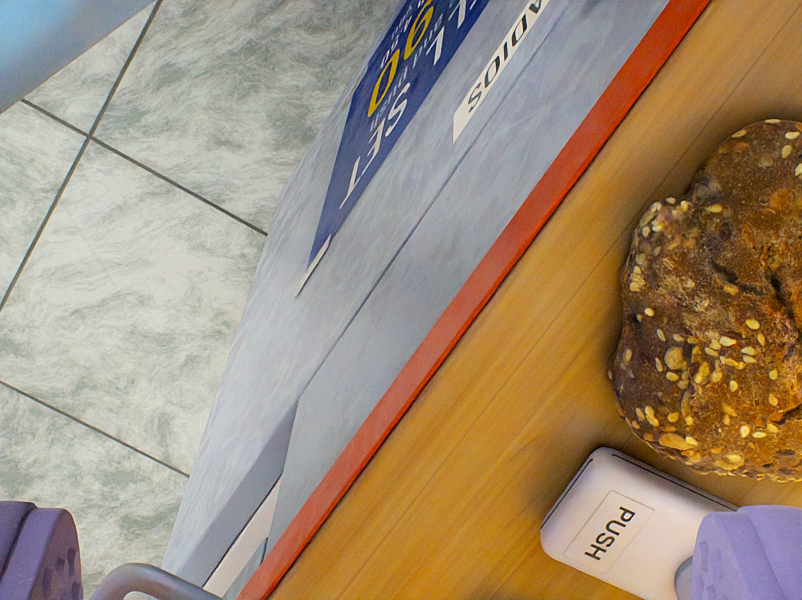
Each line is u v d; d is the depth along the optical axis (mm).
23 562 119
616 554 428
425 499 445
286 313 858
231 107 1345
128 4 129
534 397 422
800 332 363
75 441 1563
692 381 382
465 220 542
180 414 1534
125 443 1560
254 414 774
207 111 1348
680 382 387
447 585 462
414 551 456
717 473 412
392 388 454
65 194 1404
